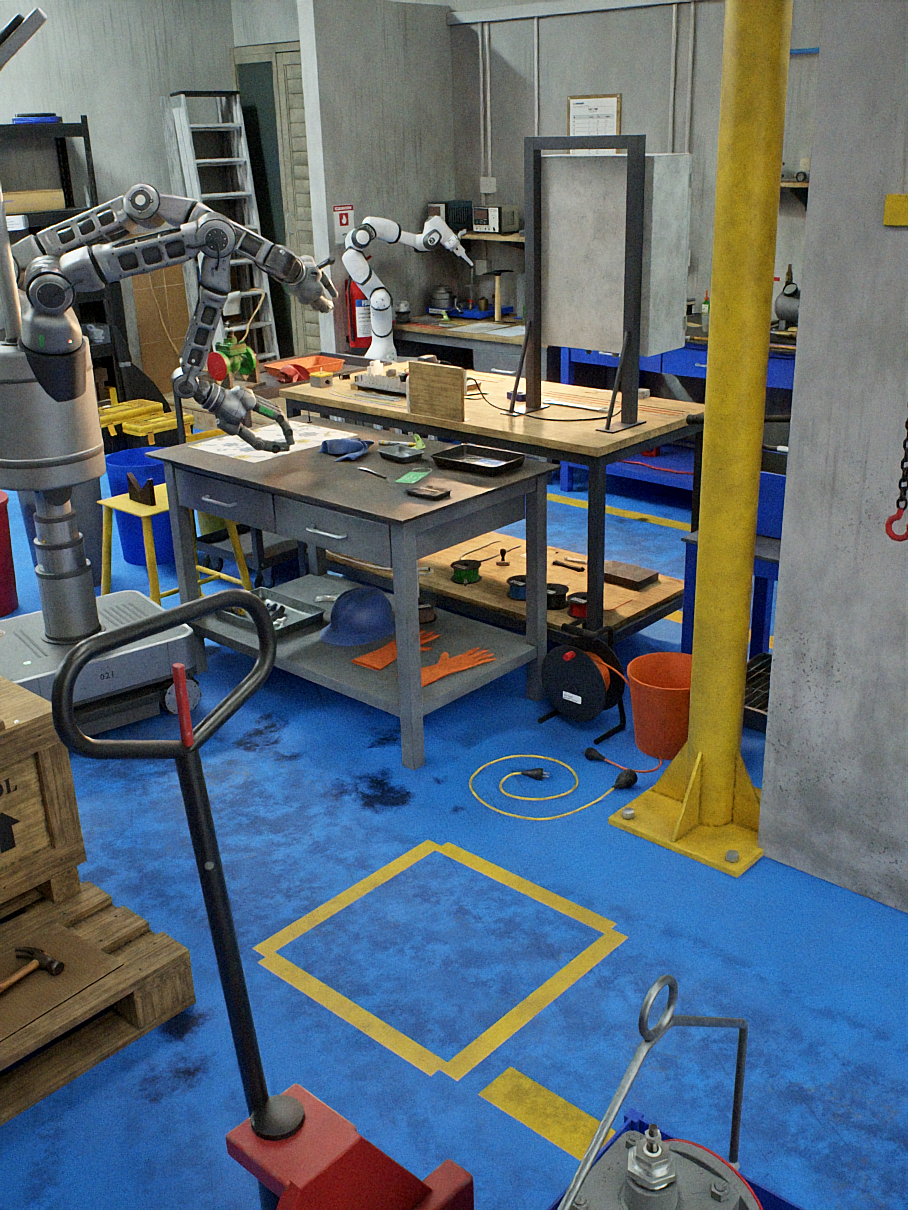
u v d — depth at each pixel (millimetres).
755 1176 2170
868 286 2483
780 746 2971
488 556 4663
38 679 3587
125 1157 2247
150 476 5157
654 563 5182
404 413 4158
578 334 3968
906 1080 2375
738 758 3150
